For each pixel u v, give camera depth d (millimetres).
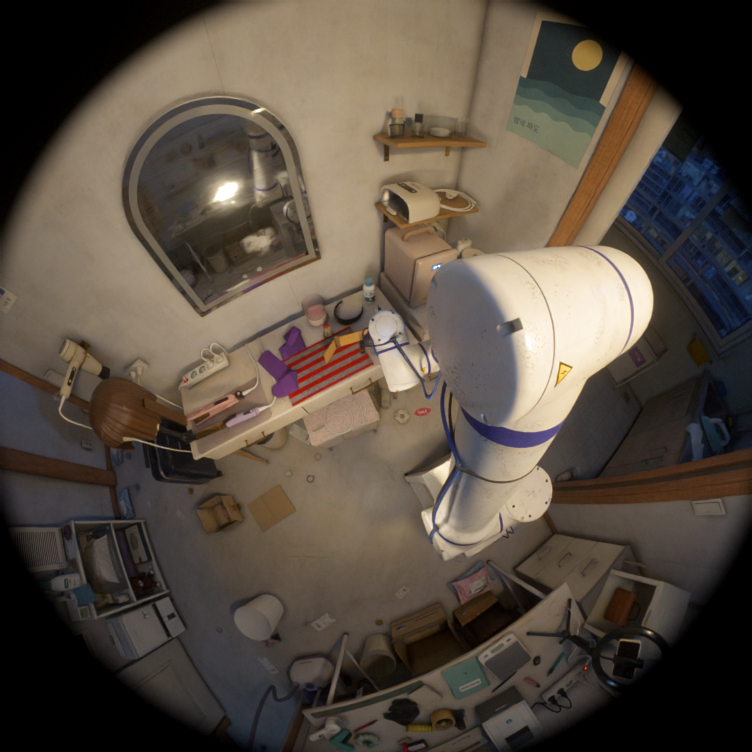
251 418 910
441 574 1228
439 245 846
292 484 1479
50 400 906
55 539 470
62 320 395
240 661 843
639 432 1288
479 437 219
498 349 124
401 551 1305
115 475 1375
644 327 145
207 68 199
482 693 401
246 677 774
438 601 1143
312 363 1005
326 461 1547
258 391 956
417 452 1570
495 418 148
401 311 1141
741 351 547
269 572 1215
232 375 989
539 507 511
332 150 569
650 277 1150
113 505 1210
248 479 1479
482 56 340
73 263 329
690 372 1022
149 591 889
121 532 1079
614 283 124
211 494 1415
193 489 1418
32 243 191
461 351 167
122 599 629
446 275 149
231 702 616
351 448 1583
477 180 772
